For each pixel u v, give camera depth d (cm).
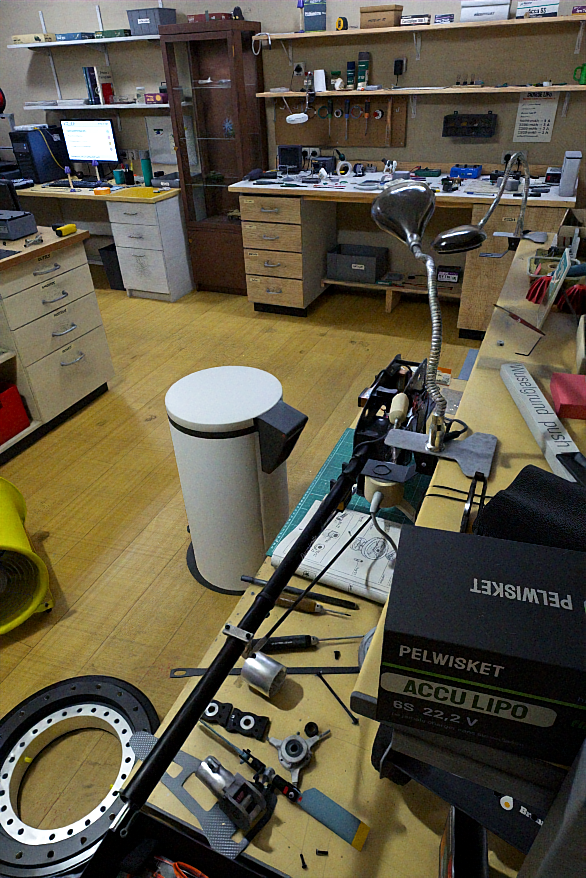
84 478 244.8
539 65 311.9
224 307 410.1
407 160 364.9
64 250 256.2
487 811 47.8
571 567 32.9
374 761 63.4
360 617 89.1
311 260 373.2
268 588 66.0
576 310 85.8
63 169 457.3
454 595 31.5
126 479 243.1
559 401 62.0
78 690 150.0
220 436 151.7
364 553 98.2
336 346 347.4
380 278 391.5
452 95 335.9
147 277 416.0
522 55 312.6
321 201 368.8
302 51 356.0
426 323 371.6
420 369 102.3
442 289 369.2
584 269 89.1
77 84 430.6
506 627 29.7
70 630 178.6
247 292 388.0
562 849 29.8
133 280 423.0
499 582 32.2
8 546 158.4
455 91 313.4
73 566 201.6
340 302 409.5
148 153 403.3
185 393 161.8
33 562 178.2
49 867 117.3
